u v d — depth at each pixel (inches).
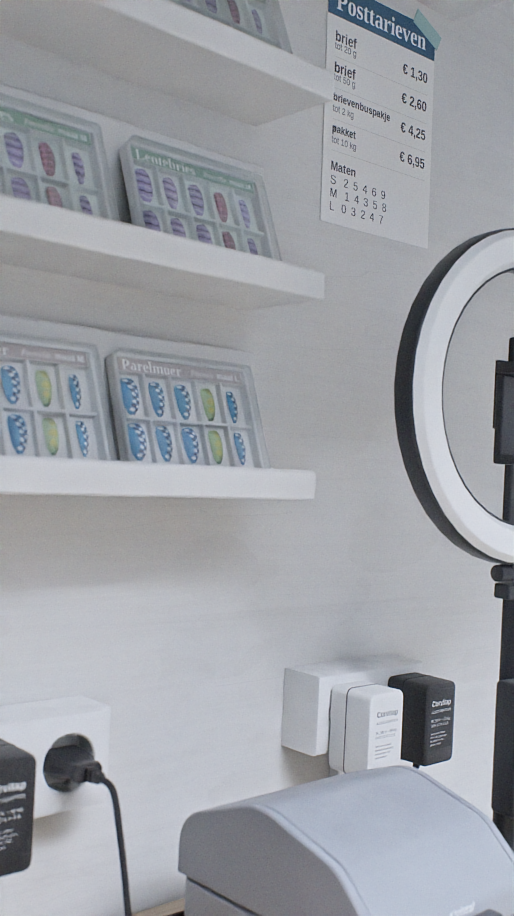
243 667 32.05
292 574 33.41
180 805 30.47
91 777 24.77
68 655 27.68
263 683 32.65
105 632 28.48
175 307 29.84
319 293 28.99
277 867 22.90
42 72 26.66
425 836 23.84
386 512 36.54
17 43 26.15
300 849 22.38
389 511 36.65
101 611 28.37
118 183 27.78
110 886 28.83
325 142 33.82
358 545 35.57
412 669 35.16
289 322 33.00
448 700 33.60
